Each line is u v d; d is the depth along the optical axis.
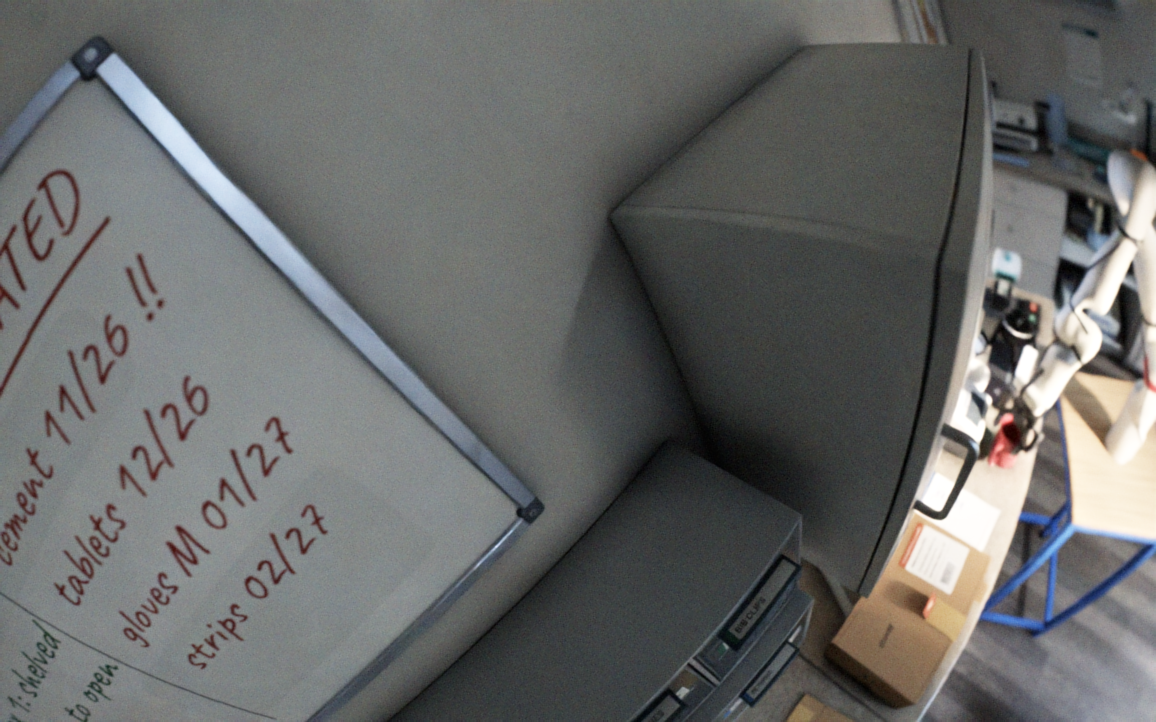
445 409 0.285
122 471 0.198
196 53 0.146
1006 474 0.538
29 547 0.172
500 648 0.395
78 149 0.129
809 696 0.615
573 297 0.319
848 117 0.211
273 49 0.165
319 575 0.288
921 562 0.519
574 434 0.371
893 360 0.180
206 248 0.186
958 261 0.114
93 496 0.191
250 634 0.276
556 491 0.386
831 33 0.366
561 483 0.385
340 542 0.287
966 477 0.204
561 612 0.386
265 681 0.298
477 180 0.252
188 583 0.240
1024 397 0.424
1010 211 0.919
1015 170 0.764
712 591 0.318
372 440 0.273
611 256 0.322
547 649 0.369
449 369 0.292
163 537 0.223
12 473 0.157
